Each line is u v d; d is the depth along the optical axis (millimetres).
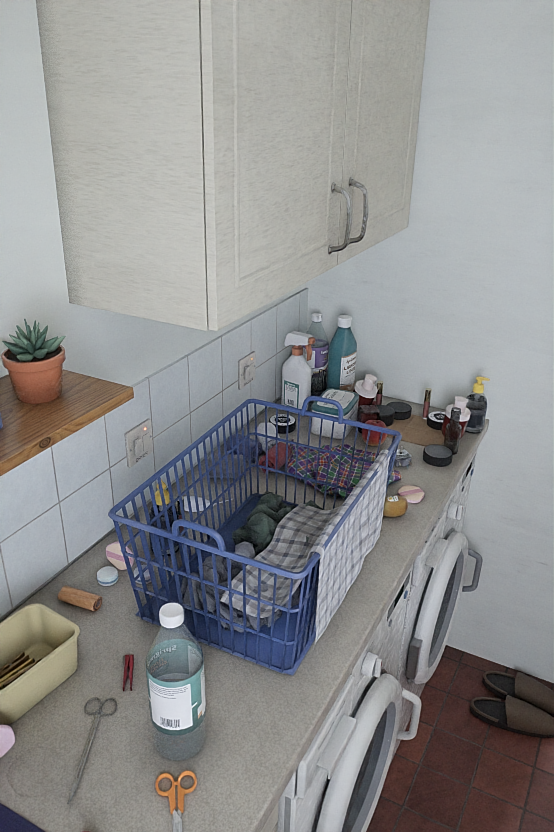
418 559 1629
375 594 1374
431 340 2068
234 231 1127
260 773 1019
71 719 1097
